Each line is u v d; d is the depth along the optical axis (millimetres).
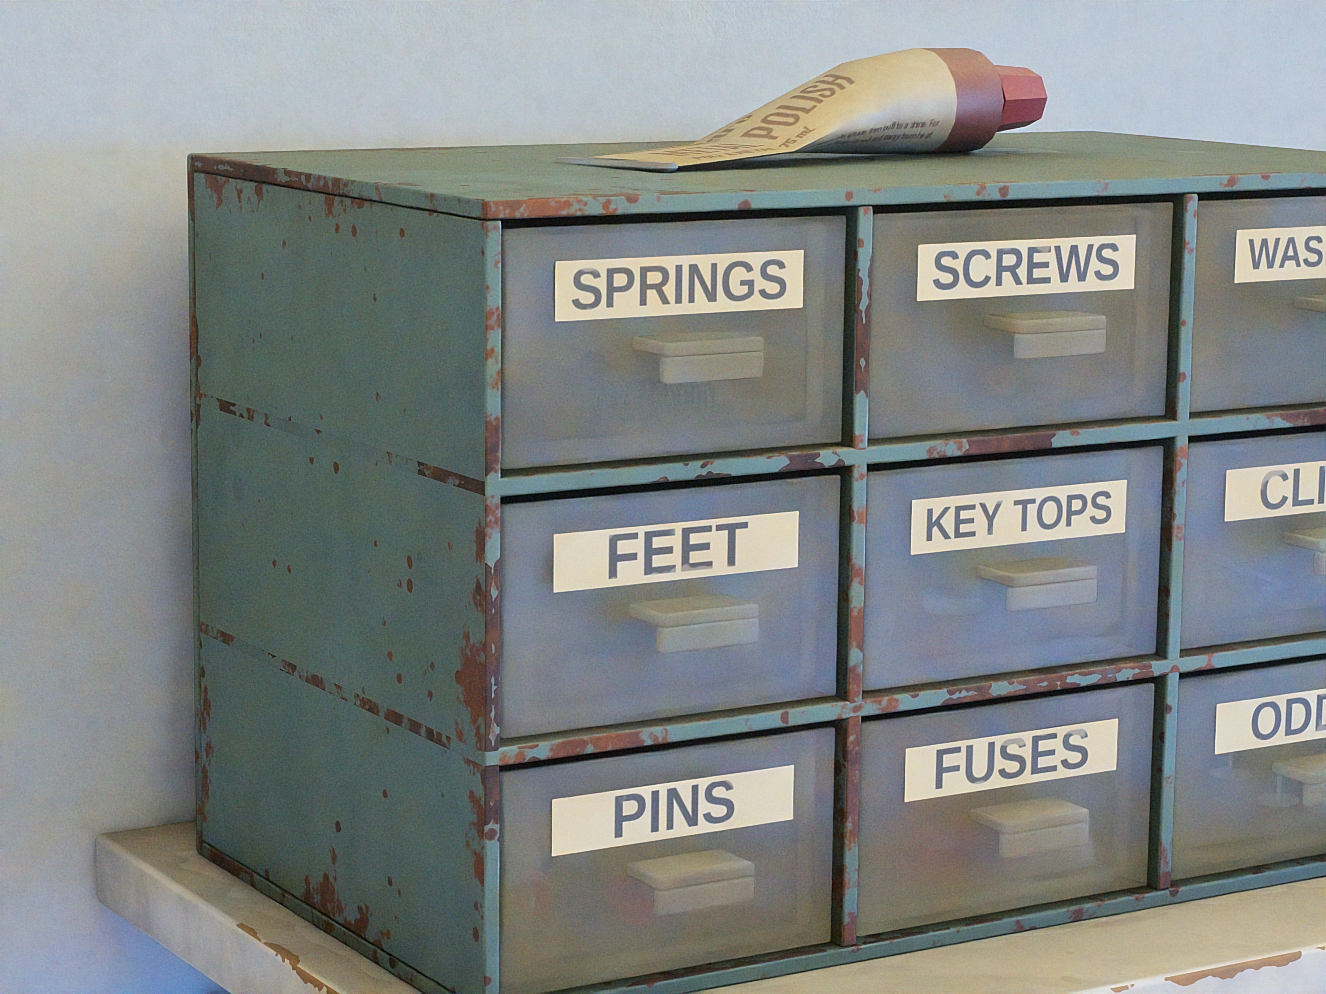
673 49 860
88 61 776
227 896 752
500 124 836
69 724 800
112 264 787
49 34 770
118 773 809
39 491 786
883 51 895
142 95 785
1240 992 714
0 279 773
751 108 875
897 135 766
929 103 768
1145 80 944
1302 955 723
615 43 850
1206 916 745
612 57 851
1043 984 695
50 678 795
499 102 835
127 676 806
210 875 769
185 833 804
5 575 785
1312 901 758
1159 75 946
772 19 874
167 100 788
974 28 910
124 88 782
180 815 819
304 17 803
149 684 809
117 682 805
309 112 808
